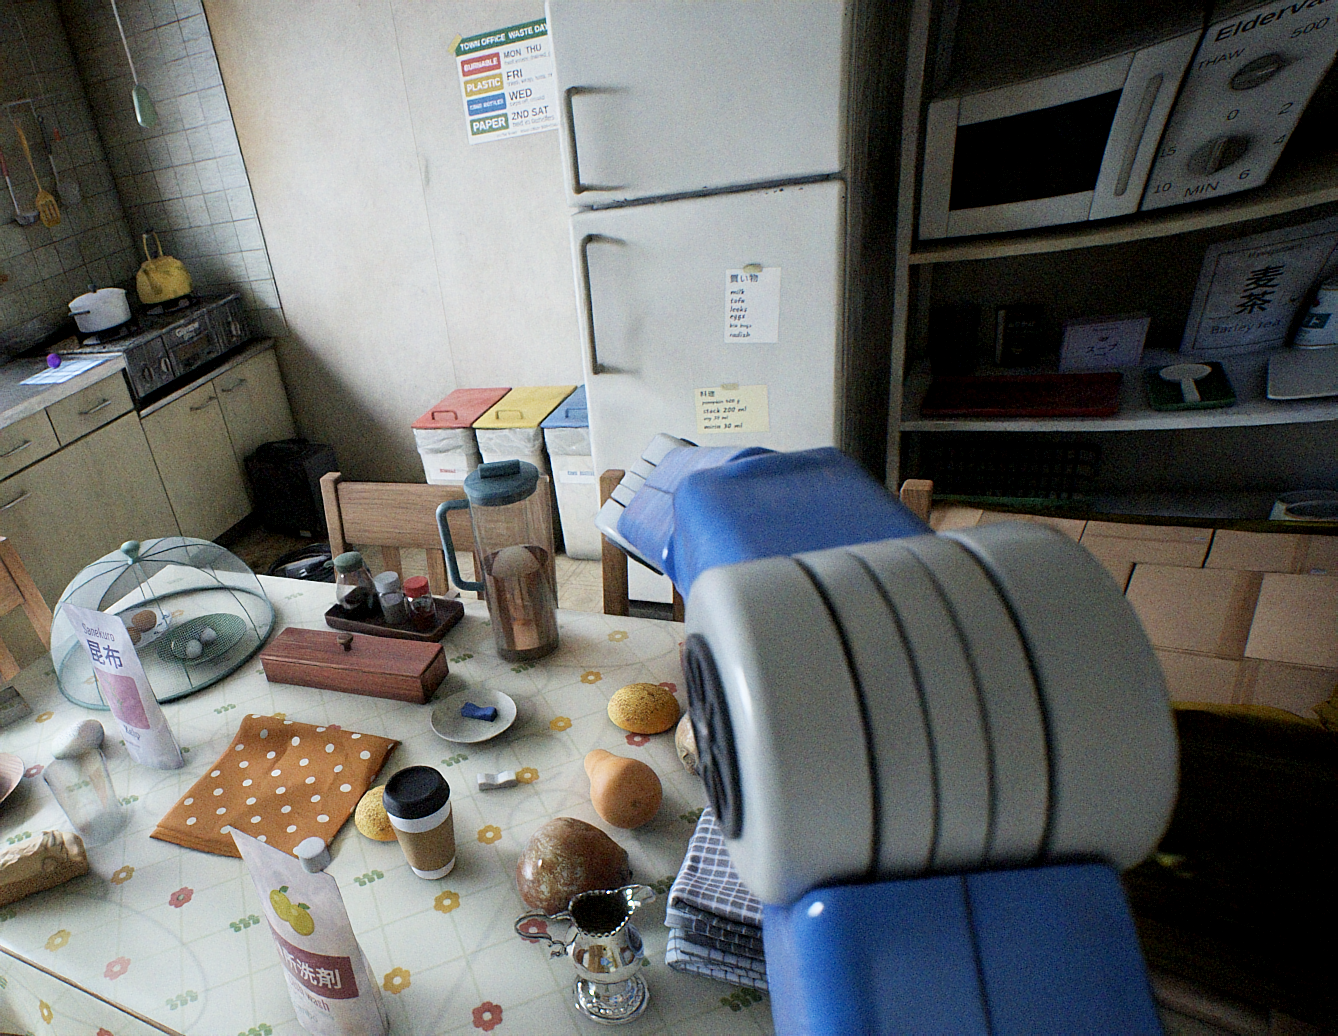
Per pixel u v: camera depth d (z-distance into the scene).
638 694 1.074
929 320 2.391
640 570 2.432
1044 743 0.223
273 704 1.286
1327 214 2.013
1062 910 0.231
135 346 3.071
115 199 3.543
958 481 2.550
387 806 0.912
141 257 3.650
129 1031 0.919
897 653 0.231
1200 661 1.323
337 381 3.467
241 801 1.116
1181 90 1.702
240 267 3.425
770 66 1.735
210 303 3.340
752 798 0.242
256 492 3.502
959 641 0.229
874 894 0.239
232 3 2.926
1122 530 1.611
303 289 3.337
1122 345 2.105
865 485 0.327
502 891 0.921
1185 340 2.088
